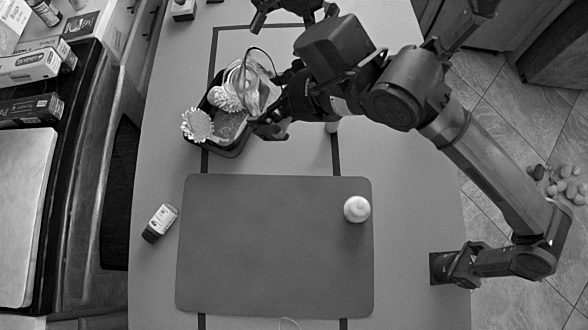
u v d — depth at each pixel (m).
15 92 0.747
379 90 0.285
